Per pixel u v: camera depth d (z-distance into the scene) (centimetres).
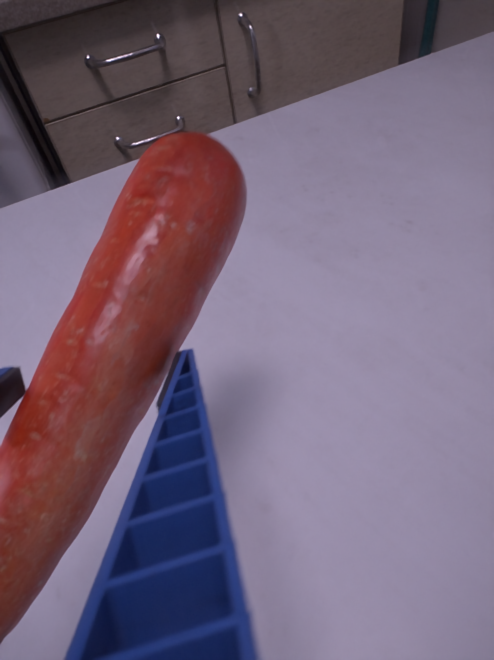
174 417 9.0
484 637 16.4
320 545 19.4
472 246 31.0
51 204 44.8
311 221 36.0
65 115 79.4
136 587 5.2
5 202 61.7
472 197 34.9
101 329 11.3
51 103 77.3
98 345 11.2
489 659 16.0
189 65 83.1
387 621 17.2
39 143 107.9
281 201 38.7
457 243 31.5
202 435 8.3
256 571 19.1
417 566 18.3
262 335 28.3
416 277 29.8
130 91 81.5
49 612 19.2
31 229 42.0
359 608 17.6
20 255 39.2
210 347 28.3
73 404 10.9
